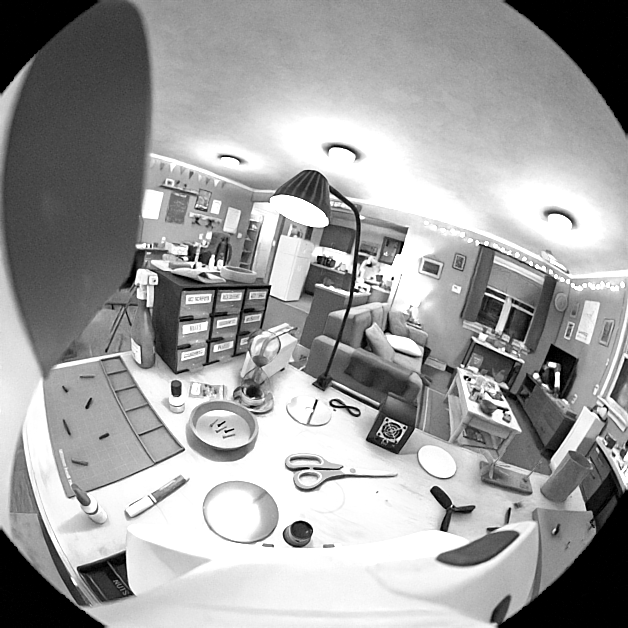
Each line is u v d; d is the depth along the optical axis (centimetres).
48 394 22.5
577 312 165.0
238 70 96.2
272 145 238.2
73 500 11.0
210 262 247.3
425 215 333.5
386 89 94.0
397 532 21.3
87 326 177.8
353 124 153.3
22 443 39.2
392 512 25.3
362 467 35.1
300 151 242.8
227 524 19.5
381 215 376.2
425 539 7.8
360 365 152.9
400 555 6.8
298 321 402.2
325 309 226.8
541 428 141.9
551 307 222.6
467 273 308.5
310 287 664.5
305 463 34.1
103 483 16.5
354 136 174.5
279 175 365.1
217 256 269.3
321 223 29.5
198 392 43.5
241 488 25.9
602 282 102.9
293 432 41.2
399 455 39.1
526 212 150.1
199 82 107.9
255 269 705.0
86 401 27.4
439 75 61.4
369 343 187.5
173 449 28.4
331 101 126.3
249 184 473.2
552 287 213.7
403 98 97.1
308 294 676.0
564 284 202.2
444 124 105.3
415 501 27.3
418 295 351.3
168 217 376.2
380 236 597.0
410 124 124.5
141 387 38.6
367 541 20.1
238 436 35.0
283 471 31.4
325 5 33.2
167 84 102.6
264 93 127.4
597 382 86.5
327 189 25.6
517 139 72.1
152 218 348.9
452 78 58.5
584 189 51.9
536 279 237.7
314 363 175.1
